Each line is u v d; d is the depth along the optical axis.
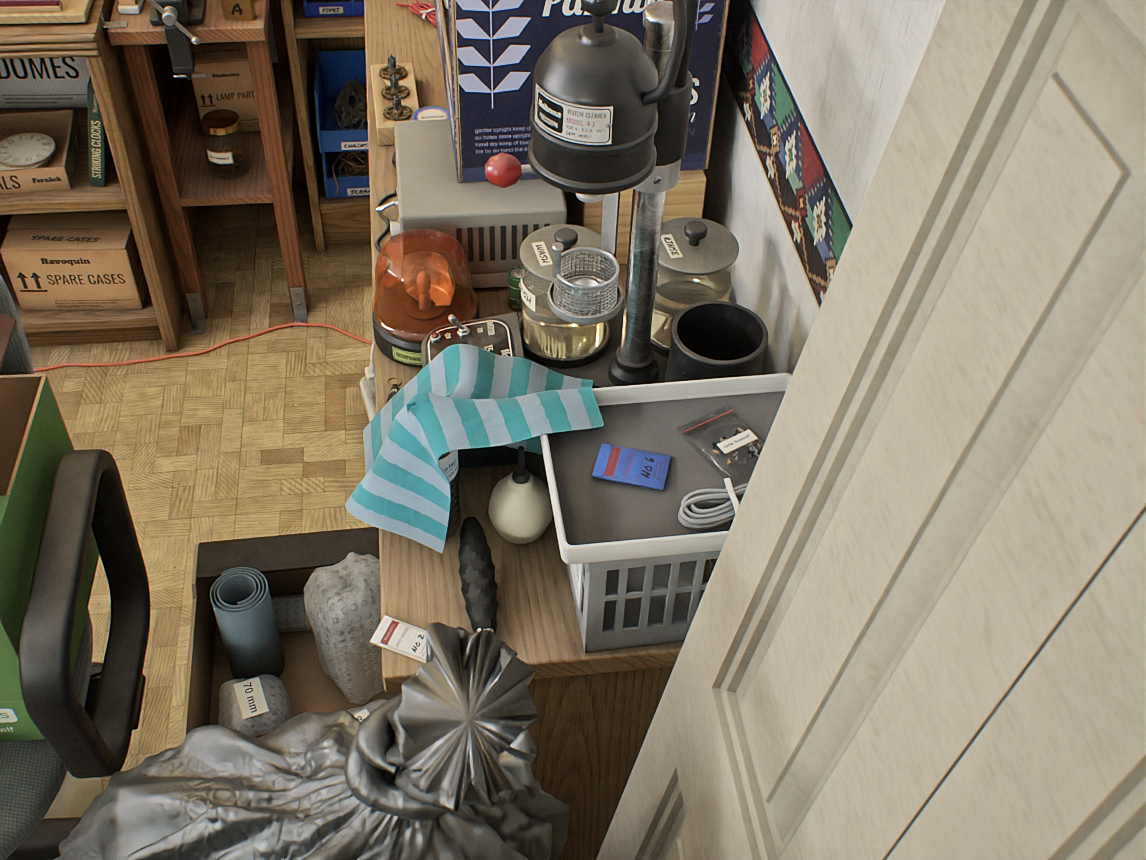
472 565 1.210
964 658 0.630
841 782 0.763
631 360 1.360
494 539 1.286
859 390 0.772
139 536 2.180
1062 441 0.556
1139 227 0.529
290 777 0.892
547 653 1.191
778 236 1.381
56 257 2.377
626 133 1.034
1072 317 0.568
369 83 1.890
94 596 2.090
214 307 2.605
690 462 1.155
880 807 0.713
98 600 2.084
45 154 2.318
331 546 1.500
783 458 0.870
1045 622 0.564
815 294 1.265
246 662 1.469
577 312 1.192
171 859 0.879
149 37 2.084
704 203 1.725
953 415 0.652
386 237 1.630
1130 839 0.526
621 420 1.191
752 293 1.506
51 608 1.216
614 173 1.057
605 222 1.189
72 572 1.243
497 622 1.199
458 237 1.489
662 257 1.346
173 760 0.944
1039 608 0.569
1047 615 0.563
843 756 0.761
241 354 2.508
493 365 1.344
